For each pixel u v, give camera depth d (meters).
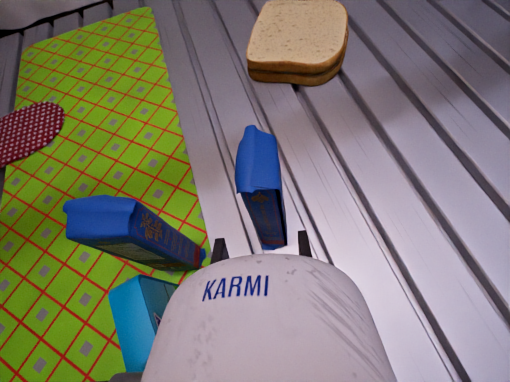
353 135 0.265
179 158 0.281
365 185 0.241
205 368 0.064
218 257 0.115
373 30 0.323
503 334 0.182
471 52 0.288
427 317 0.200
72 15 0.433
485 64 0.279
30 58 0.396
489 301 0.201
